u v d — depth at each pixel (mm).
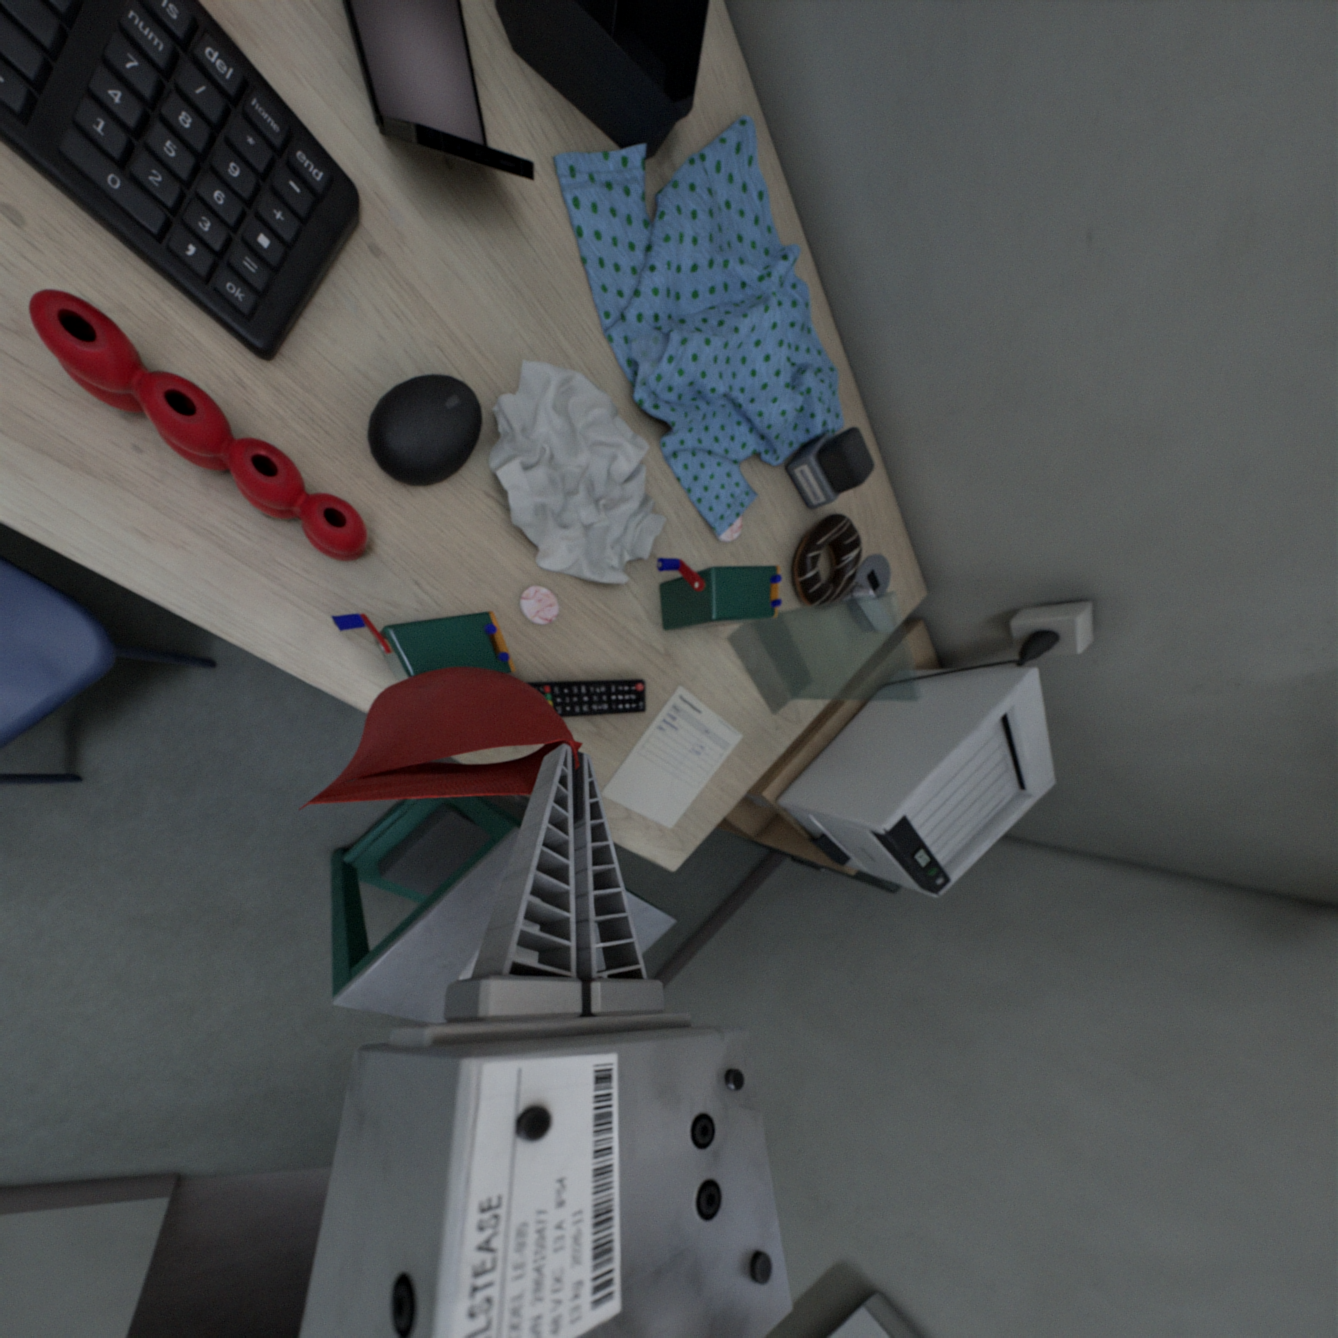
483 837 1067
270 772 1006
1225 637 573
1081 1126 1037
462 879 603
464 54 290
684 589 491
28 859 894
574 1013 107
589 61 301
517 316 364
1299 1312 778
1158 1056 1017
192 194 268
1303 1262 797
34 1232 1138
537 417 392
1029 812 1220
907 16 307
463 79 295
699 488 488
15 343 273
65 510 311
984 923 1355
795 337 455
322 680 422
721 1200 93
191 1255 1611
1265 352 362
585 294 375
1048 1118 1076
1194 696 669
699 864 1821
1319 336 343
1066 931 1226
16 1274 1060
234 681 903
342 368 336
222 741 941
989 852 1443
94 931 1003
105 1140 1253
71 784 869
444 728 211
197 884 1049
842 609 661
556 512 439
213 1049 1266
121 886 985
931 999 1344
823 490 523
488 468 402
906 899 1532
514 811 1328
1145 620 602
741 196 388
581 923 126
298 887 1155
